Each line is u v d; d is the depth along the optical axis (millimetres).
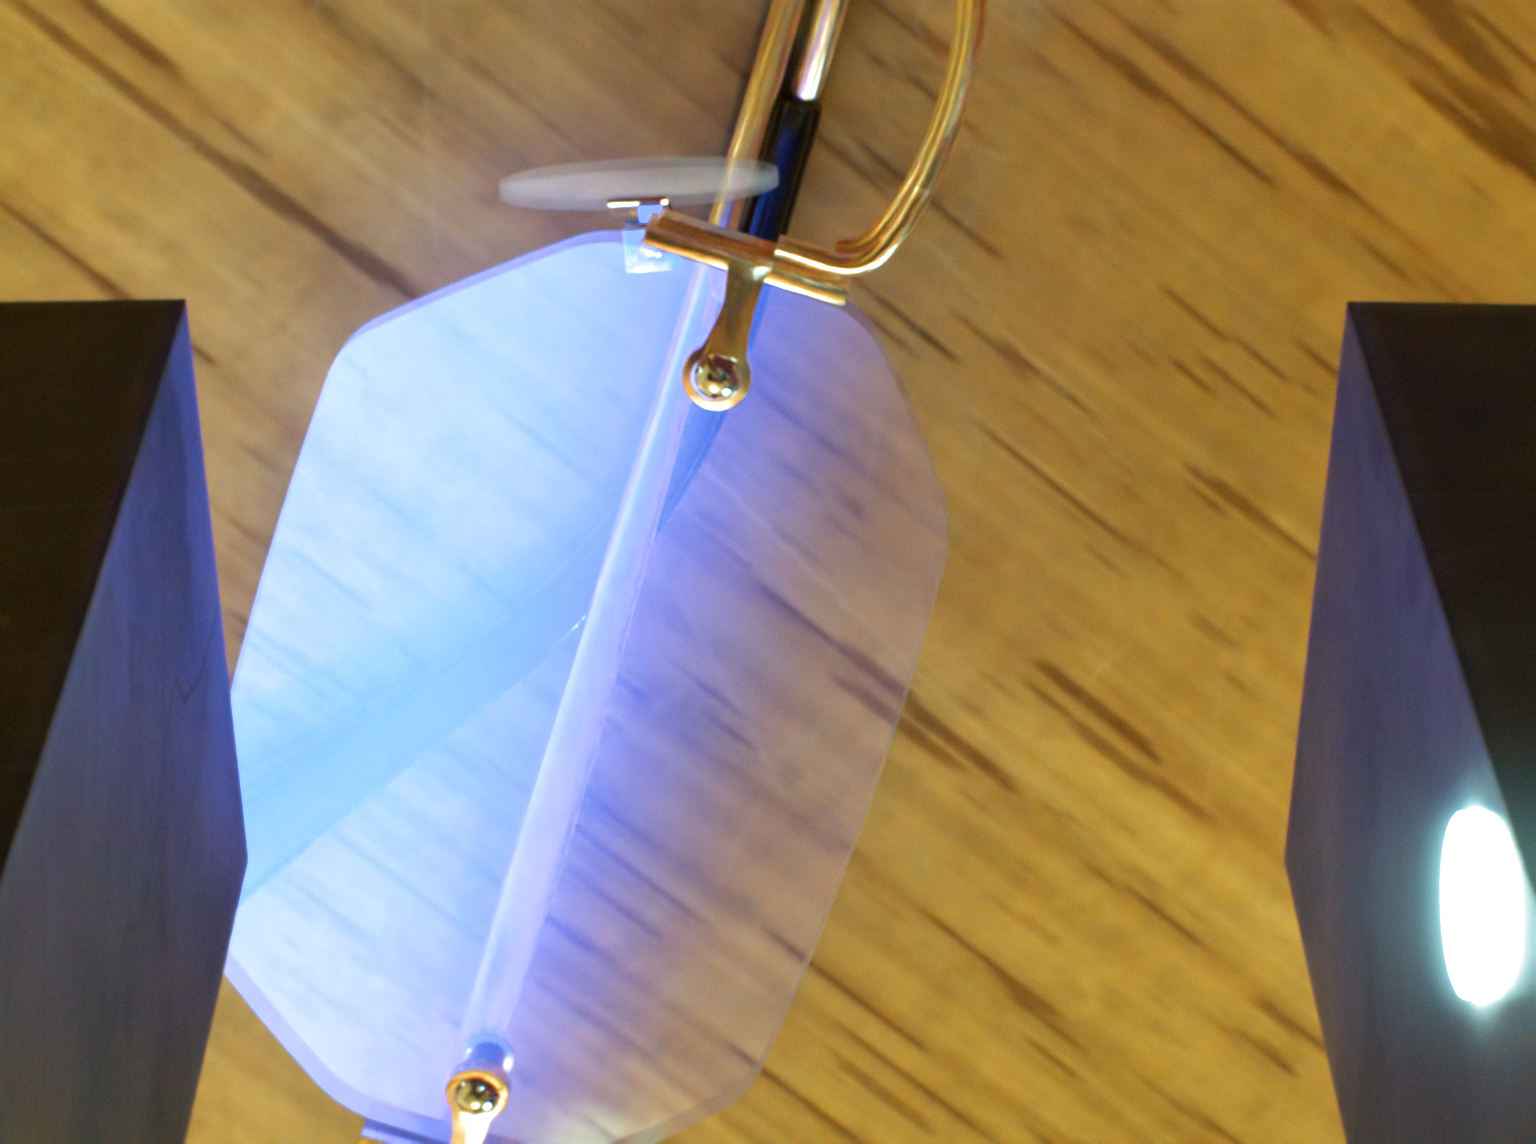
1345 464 114
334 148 178
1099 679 187
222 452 183
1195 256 180
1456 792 96
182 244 179
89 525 101
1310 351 181
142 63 176
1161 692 188
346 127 177
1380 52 176
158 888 109
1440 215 179
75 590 98
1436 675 99
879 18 176
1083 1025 194
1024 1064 195
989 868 191
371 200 179
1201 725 188
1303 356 181
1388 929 106
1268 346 181
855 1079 195
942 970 193
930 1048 195
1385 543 107
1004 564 185
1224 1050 195
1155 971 193
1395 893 105
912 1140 196
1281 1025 194
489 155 178
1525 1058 87
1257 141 178
